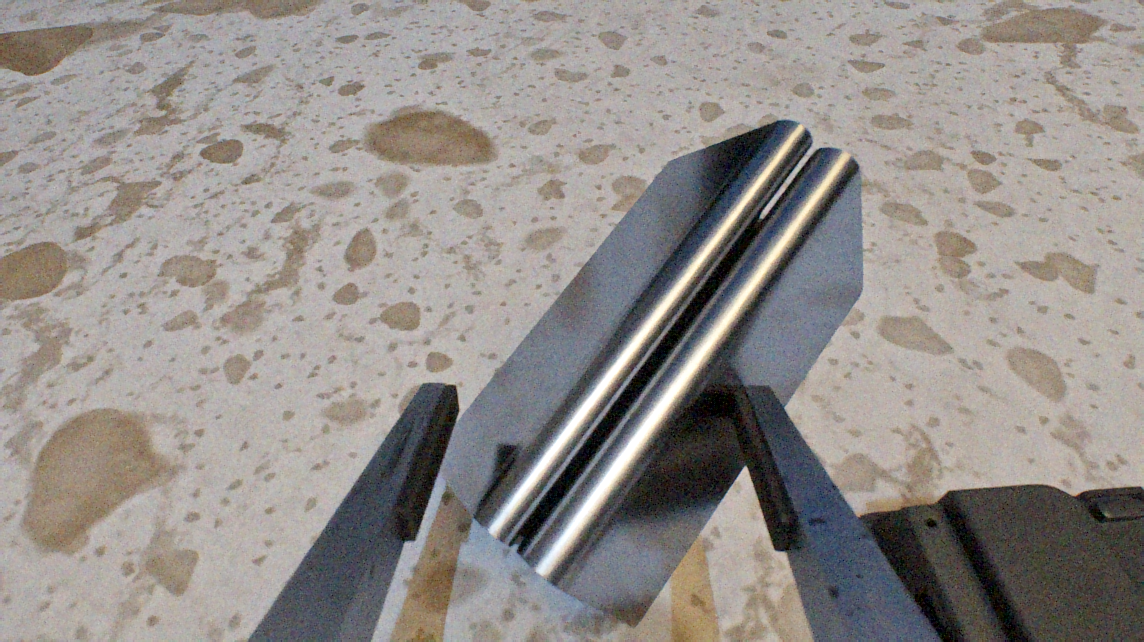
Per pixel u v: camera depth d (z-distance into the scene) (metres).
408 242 0.229
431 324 0.202
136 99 0.306
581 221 0.234
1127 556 0.131
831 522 0.078
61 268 0.226
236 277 0.220
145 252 0.230
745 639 0.138
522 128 0.277
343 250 0.228
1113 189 0.236
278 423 0.179
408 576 0.150
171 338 0.202
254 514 0.161
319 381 0.189
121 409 0.184
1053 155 0.251
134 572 0.152
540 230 0.231
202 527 0.159
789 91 0.290
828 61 0.308
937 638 0.063
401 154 0.267
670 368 0.098
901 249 0.218
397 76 0.312
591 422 0.095
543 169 0.256
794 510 0.081
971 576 0.119
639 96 0.292
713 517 0.157
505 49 0.327
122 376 0.193
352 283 0.216
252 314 0.208
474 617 0.143
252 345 0.199
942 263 0.213
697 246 0.103
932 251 0.217
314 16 0.363
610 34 0.335
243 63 0.327
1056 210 0.229
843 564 0.072
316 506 0.162
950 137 0.262
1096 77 0.289
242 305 0.211
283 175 0.260
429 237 0.231
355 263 0.223
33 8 0.384
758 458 0.092
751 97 0.288
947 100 0.280
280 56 0.331
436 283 0.215
